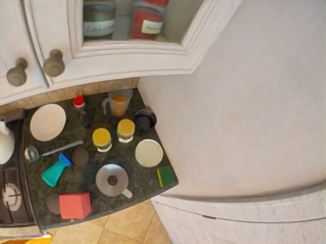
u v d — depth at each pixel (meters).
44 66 0.115
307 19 0.085
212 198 0.413
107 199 0.468
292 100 0.161
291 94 0.161
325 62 0.086
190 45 0.239
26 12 0.063
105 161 0.551
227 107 0.306
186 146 0.503
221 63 0.288
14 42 0.081
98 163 0.535
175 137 0.562
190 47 0.243
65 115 0.583
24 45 0.094
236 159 0.305
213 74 0.320
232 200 0.315
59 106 0.573
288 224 0.151
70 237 0.768
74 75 0.188
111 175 0.529
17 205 0.272
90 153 0.544
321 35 0.075
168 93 0.535
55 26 0.104
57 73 0.132
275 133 0.203
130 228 1.047
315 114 0.123
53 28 0.105
